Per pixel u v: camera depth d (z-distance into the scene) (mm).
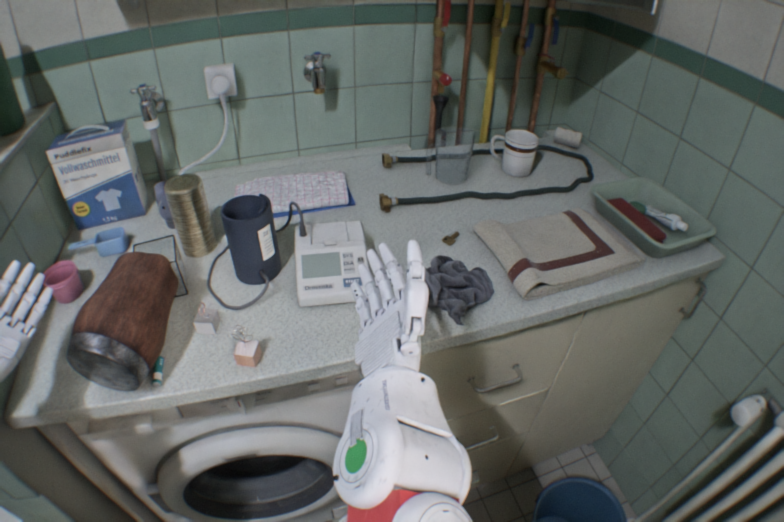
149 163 1014
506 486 1321
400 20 994
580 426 1197
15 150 657
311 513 1145
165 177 1024
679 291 891
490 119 1237
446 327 686
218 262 797
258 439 772
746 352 809
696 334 950
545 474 1350
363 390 375
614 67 1065
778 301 722
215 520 923
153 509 907
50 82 815
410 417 348
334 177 1009
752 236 768
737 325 829
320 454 838
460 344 694
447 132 1226
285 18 915
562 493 1144
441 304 690
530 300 735
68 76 824
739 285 815
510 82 1181
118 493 785
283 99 1030
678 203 918
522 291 719
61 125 872
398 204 945
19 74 776
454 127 1220
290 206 783
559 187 1012
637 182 990
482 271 756
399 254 826
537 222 883
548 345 827
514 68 1157
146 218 907
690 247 844
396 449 307
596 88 1153
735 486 836
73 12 750
